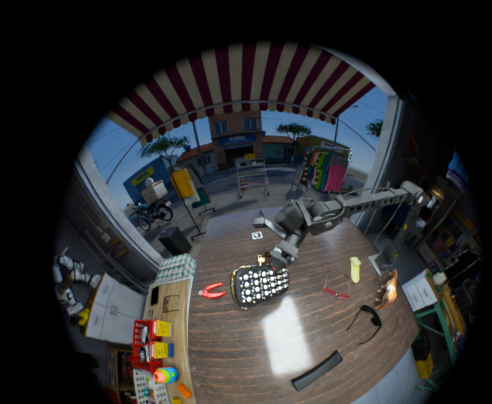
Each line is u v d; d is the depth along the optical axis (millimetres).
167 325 467
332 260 555
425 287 413
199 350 293
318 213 248
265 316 398
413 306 539
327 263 545
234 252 612
